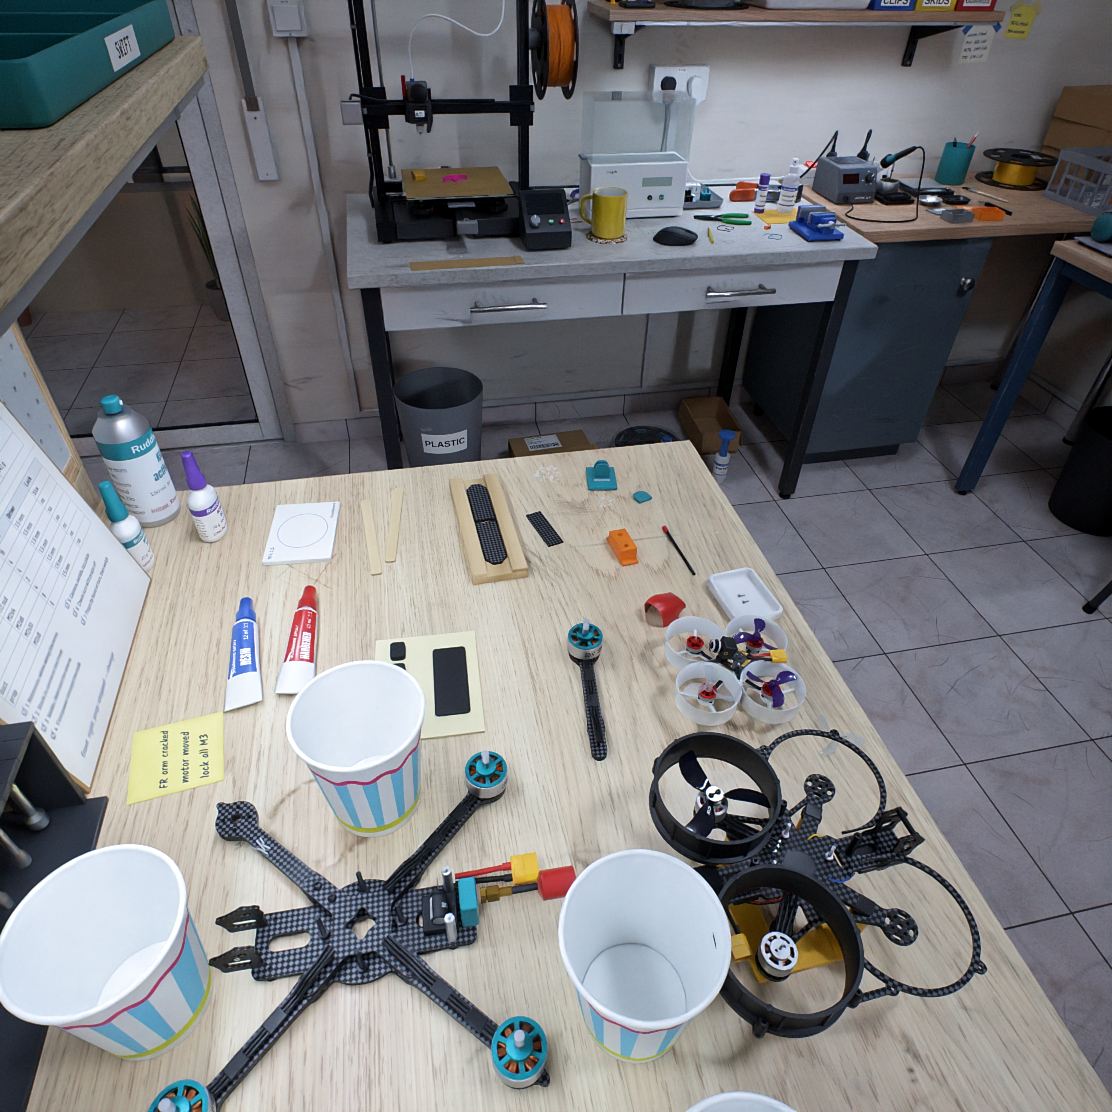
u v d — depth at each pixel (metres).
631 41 1.886
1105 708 1.654
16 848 0.435
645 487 0.777
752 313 2.450
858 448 2.371
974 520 2.164
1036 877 1.357
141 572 0.640
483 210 1.722
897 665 1.736
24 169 0.260
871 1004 0.411
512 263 1.594
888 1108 0.375
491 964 0.422
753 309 2.442
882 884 0.462
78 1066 0.381
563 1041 0.394
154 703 0.554
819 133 2.127
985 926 0.444
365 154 1.923
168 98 0.422
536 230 1.625
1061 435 2.536
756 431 2.513
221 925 0.418
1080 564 2.025
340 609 0.633
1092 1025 1.176
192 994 0.380
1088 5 2.059
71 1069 0.380
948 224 1.867
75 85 0.334
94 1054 0.385
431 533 0.712
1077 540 2.104
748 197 1.970
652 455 0.823
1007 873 1.362
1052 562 2.029
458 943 0.424
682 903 0.385
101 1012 0.326
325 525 0.711
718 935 0.356
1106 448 1.977
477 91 1.885
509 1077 0.358
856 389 2.143
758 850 0.416
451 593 0.650
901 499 2.235
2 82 0.292
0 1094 0.367
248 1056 0.374
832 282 1.792
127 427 0.649
